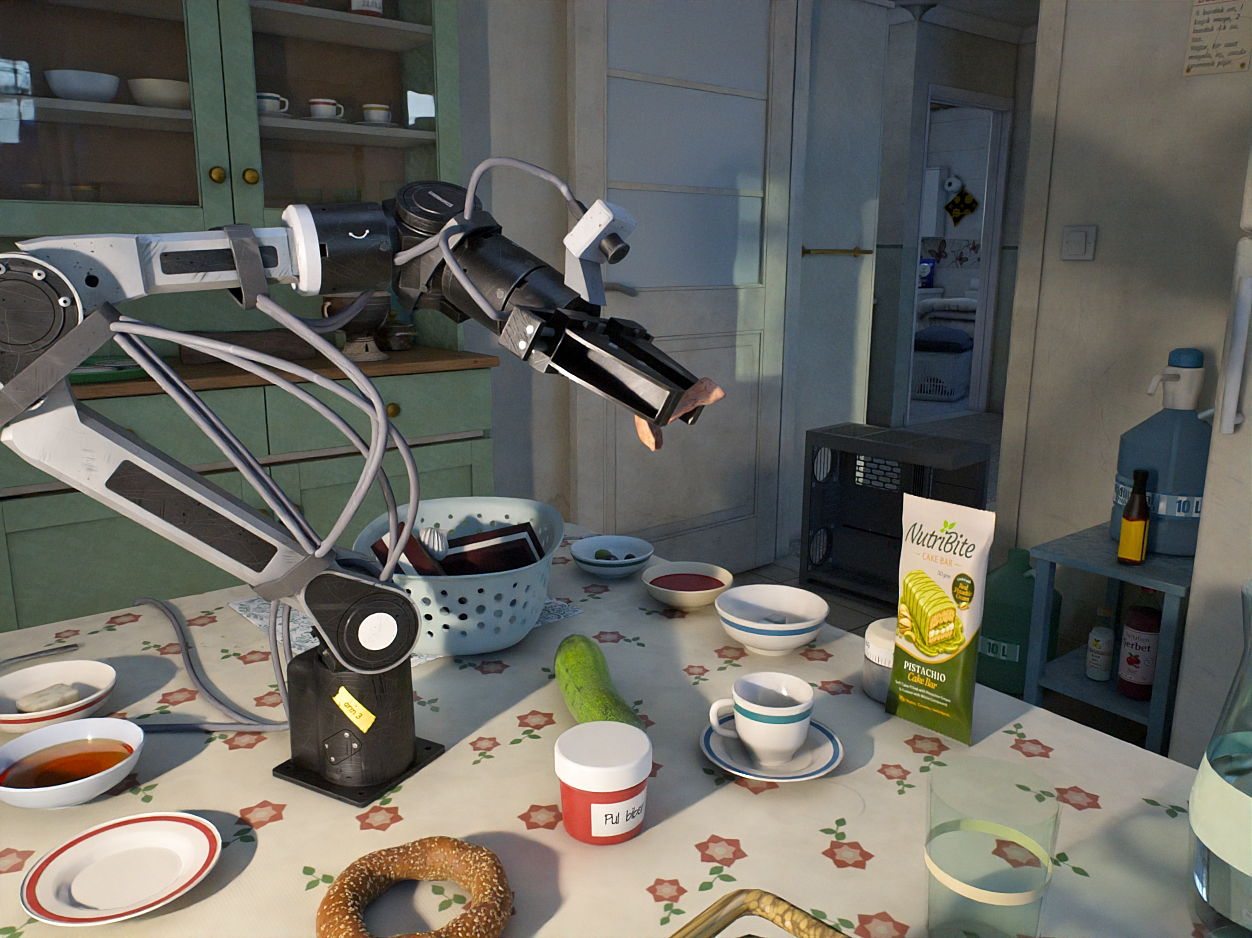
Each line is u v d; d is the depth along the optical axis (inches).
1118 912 22.17
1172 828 25.42
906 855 24.19
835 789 27.12
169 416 75.95
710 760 28.60
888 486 184.74
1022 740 29.93
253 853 24.05
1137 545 81.38
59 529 72.78
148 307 88.22
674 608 40.59
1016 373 105.15
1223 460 66.40
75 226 73.89
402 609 25.83
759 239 126.48
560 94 111.66
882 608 120.98
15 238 81.05
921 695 30.20
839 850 24.37
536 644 36.85
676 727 30.56
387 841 24.58
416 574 36.11
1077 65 96.22
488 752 28.95
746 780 27.54
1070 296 99.67
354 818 25.56
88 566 74.45
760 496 134.02
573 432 111.78
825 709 31.84
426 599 35.15
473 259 24.48
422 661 35.16
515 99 108.20
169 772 27.71
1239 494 65.87
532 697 32.51
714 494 128.02
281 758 28.51
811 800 26.57
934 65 231.06
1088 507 100.94
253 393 79.67
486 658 35.56
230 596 41.60
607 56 106.19
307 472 83.65
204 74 77.64
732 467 129.43
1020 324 104.08
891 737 30.04
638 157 111.29
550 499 120.53
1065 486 102.64
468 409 92.43
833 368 148.68
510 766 28.18
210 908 22.05
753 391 129.94
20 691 31.22
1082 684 87.67
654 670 34.67
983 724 30.92
